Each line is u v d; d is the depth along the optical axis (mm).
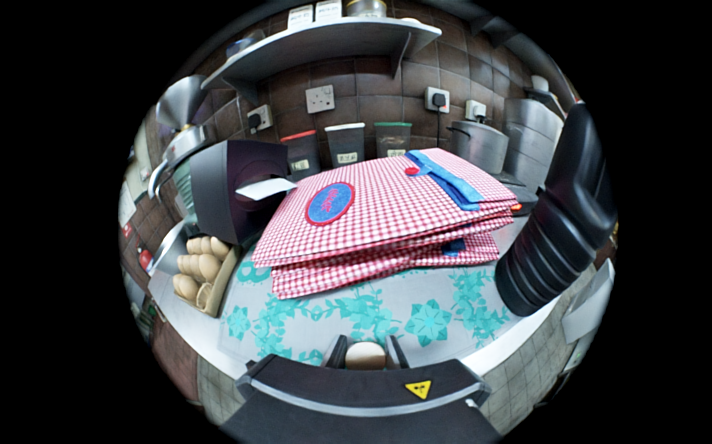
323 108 337
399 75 294
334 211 153
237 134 332
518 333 75
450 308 126
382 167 227
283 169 235
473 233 121
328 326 123
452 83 292
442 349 95
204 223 140
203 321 89
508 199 110
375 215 136
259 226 195
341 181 211
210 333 81
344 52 205
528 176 269
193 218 200
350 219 139
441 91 303
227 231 142
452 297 135
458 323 111
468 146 276
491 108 331
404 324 121
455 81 283
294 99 316
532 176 255
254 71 146
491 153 244
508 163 333
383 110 389
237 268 175
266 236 151
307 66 237
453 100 345
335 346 77
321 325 123
